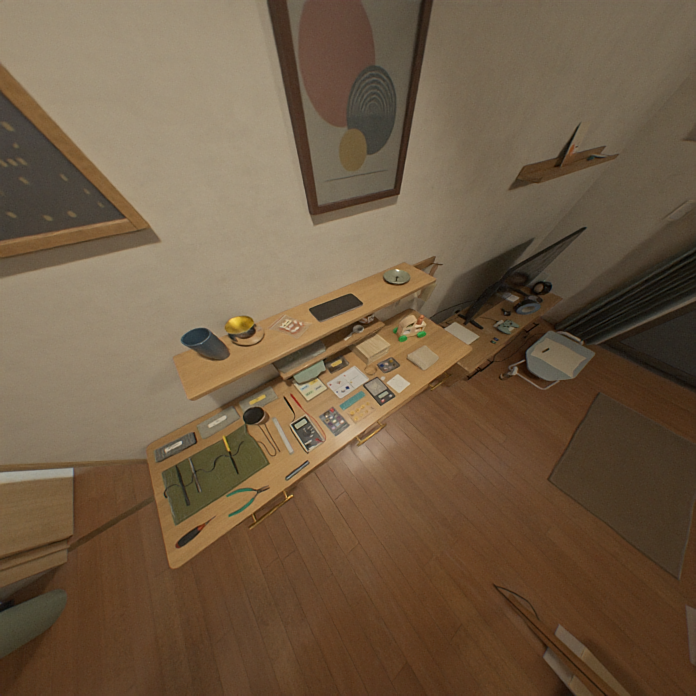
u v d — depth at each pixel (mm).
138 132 243
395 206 551
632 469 1285
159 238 324
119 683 821
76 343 365
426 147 473
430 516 1145
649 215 1295
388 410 778
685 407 1543
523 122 591
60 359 370
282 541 1081
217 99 258
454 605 948
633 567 1025
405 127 397
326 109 317
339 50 279
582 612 936
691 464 1300
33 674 834
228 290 456
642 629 907
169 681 824
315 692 810
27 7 169
